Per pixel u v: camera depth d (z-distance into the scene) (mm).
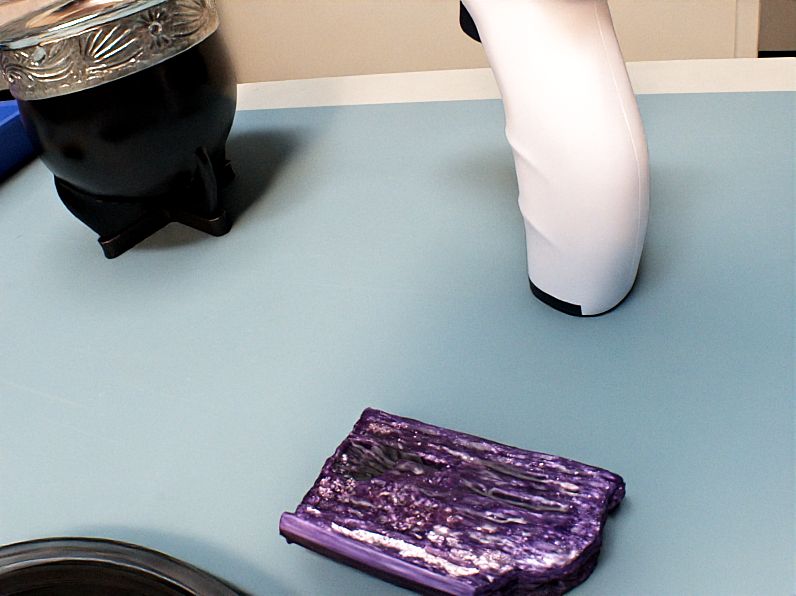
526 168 164
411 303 196
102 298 227
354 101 366
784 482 115
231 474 147
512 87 155
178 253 247
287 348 187
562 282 172
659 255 192
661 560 108
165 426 165
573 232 160
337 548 108
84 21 189
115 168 216
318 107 360
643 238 168
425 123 314
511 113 160
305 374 176
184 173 237
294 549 126
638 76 326
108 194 229
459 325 183
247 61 526
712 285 175
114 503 142
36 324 218
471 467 120
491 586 96
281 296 211
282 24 498
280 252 235
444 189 254
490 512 108
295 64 513
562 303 177
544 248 171
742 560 103
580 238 160
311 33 494
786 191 206
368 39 482
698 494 119
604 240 158
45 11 240
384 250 224
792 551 102
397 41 475
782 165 221
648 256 193
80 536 134
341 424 157
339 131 325
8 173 360
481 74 368
